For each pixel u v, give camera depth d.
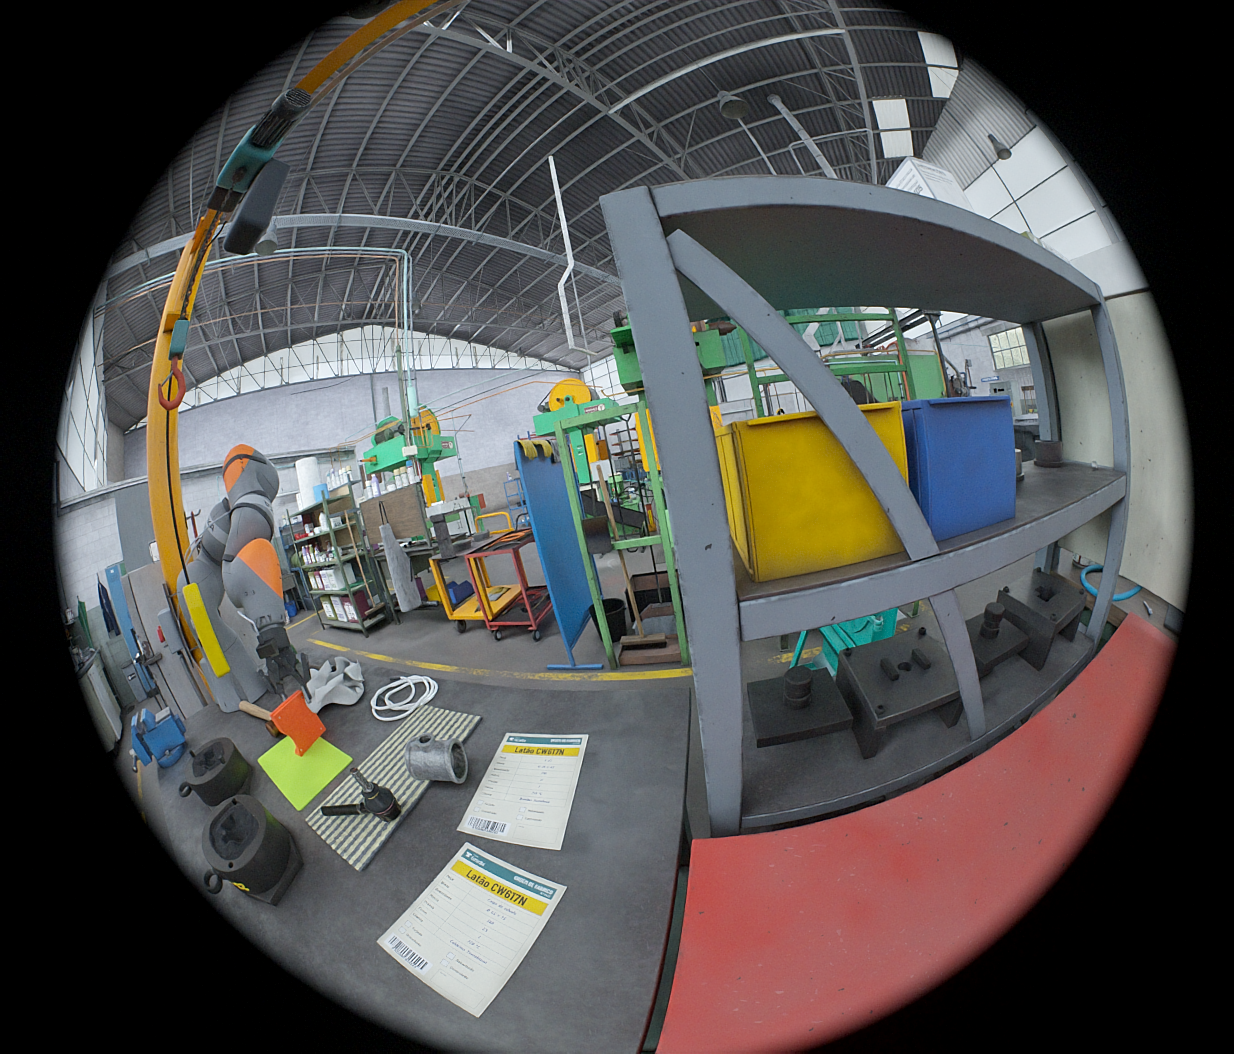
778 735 0.326
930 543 0.191
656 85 2.270
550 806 0.311
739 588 0.244
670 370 0.206
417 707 0.535
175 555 0.373
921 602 1.641
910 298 0.302
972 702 0.198
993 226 0.094
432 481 6.977
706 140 4.914
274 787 0.209
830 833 0.172
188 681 0.362
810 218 0.174
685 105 3.768
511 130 4.225
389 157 3.365
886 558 0.216
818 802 0.259
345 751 0.370
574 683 1.898
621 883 0.194
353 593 3.080
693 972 0.066
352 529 3.144
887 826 0.145
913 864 0.087
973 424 0.178
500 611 2.813
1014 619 0.289
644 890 0.182
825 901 0.100
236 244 0.211
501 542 2.864
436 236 7.555
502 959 0.084
